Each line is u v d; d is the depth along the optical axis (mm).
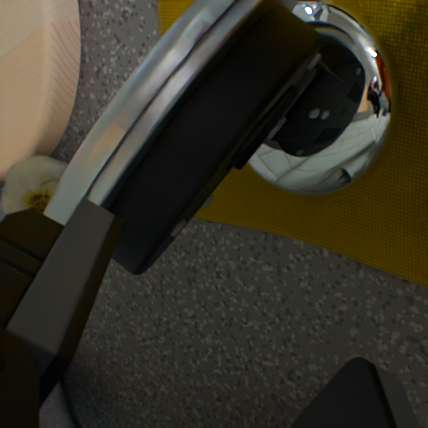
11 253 76
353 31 238
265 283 309
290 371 313
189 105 166
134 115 152
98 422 433
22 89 360
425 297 258
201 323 345
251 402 335
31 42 345
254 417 336
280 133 264
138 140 156
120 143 156
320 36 195
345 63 240
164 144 167
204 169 167
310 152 258
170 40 152
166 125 165
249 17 162
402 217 254
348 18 239
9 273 72
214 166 168
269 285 308
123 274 377
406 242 255
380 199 258
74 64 352
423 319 261
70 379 442
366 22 239
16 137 375
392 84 238
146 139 156
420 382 269
